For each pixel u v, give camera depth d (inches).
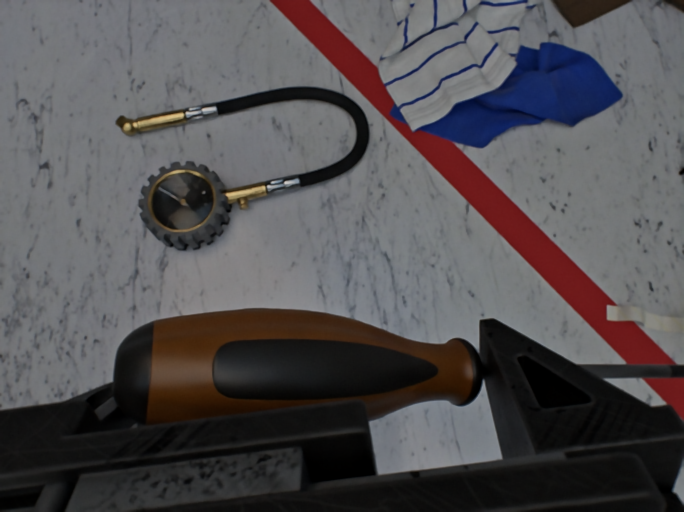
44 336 16.98
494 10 19.69
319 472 3.77
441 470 3.55
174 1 20.30
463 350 5.77
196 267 17.55
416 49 19.25
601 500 2.92
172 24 20.03
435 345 5.79
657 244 17.68
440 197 18.16
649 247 17.66
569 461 3.14
